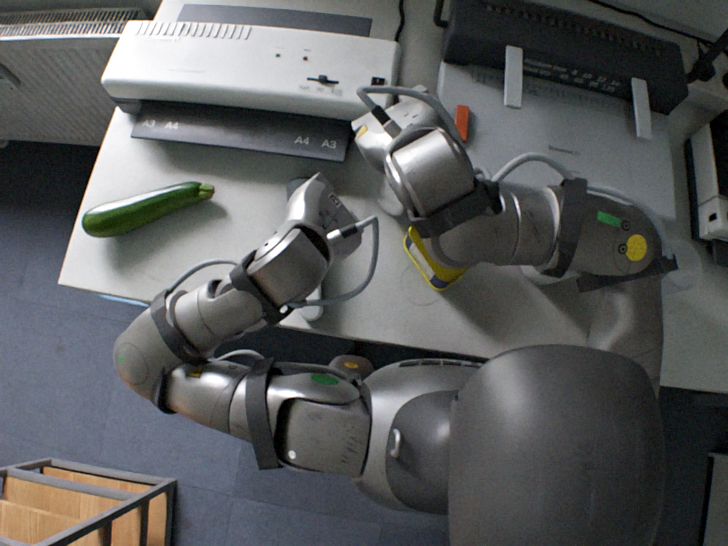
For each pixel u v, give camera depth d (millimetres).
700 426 1423
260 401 373
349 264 623
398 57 598
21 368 1468
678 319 606
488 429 196
